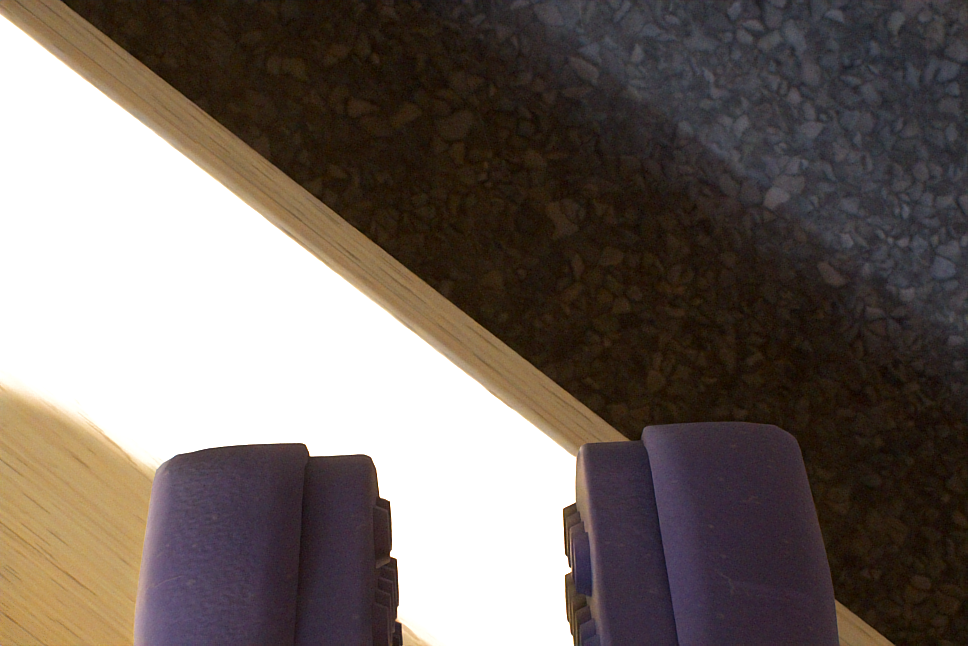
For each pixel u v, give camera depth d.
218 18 0.863
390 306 0.603
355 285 0.602
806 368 0.852
